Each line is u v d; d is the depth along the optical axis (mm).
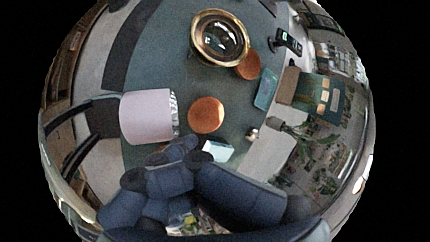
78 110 326
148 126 95
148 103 93
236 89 339
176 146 85
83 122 637
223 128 393
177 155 78
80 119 598
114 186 1171
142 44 166
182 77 252
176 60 224
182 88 266
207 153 53
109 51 516
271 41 288
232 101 355
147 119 92
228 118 382
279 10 197
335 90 700
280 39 221
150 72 211
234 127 417
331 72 2278
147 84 222
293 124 3041
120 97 633
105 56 518
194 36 131
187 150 99
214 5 160
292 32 1212
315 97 1142
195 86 279
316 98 1123
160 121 99
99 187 1015
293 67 1400
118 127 716
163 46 192
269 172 4235
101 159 921
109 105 604
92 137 528
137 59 180
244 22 221
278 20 239
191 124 287
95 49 389
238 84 333
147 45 173
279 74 399
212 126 322
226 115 371
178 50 213
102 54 483
